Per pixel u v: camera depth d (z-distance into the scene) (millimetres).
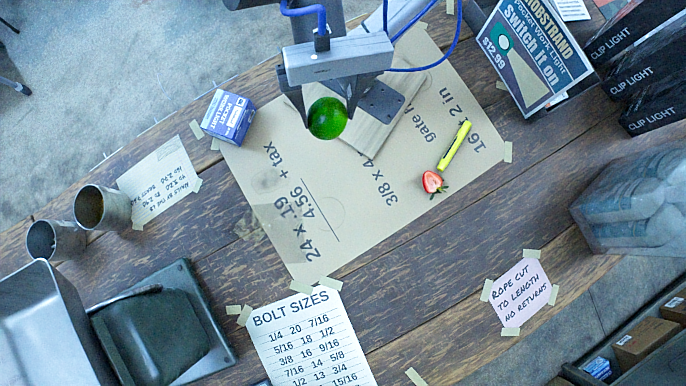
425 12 440
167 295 542
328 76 280
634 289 1587
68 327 368
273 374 641
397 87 694
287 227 673
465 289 662
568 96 703
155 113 1679
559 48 497
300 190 680
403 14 467
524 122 700
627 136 700
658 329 1337
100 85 1700
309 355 646
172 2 1756
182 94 1690
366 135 683
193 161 686
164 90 1693
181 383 607
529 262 667
